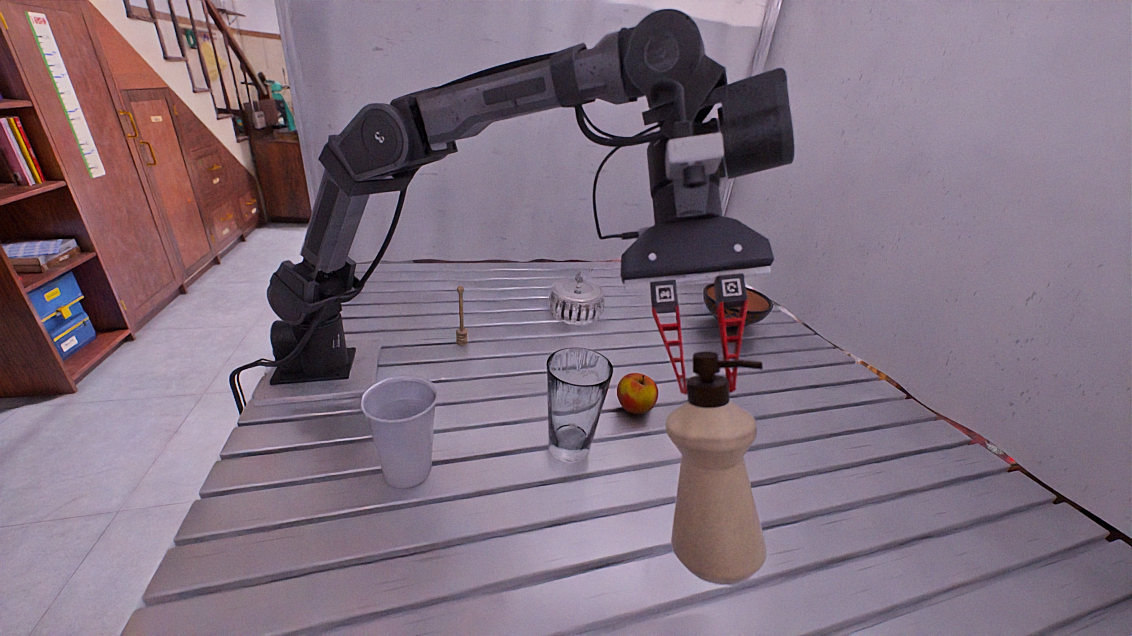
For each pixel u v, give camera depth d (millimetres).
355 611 376
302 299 550
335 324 614
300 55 837
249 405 580
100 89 2005
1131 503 535
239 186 3349
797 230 1010
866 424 685
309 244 532
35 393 1762
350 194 461
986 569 477
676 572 437
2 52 1580
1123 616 446
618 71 349
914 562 476
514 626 378
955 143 693
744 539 321
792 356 853
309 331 575
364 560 422
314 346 605
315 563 408
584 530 468
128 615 1131
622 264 356
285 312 570
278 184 3738
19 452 1527
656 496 518
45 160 1750
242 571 395
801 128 981
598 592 411
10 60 1594
